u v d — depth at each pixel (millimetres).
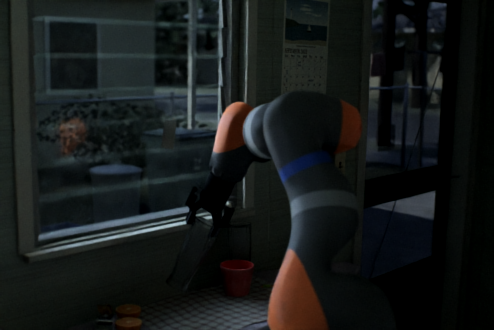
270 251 2592
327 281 1295
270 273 2445
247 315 2047
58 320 1975
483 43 3557
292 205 1418
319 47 2640
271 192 2554
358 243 2976
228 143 1827
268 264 2594
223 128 1835
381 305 1293
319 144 1434
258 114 1643
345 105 1485
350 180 2895
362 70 2836
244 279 2182
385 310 1296
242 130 1812
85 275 2021
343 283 1299
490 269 3746
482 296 3795
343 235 1359
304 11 2553
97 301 2063
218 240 2391
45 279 1928
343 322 1259
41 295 1925
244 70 2375
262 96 2454
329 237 1341
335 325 1258
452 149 3690
